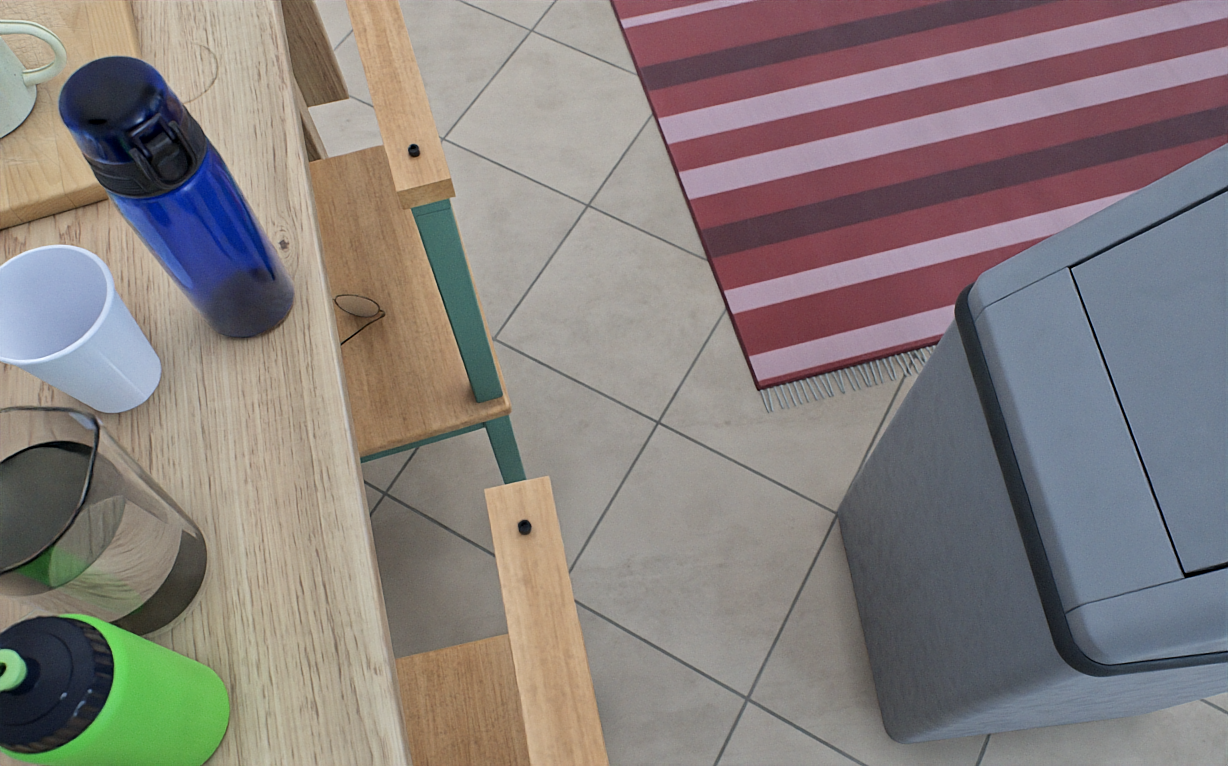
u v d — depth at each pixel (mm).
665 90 1807
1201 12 1881
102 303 692
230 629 640
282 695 622
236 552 663
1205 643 690
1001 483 851
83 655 470
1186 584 682
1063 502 760
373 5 758
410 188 681
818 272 1631
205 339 735
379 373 1057
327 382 718
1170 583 691
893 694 1245
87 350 623
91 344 623
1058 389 782
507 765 883
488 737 893
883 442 1175
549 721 525
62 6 857
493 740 892
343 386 723
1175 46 1844
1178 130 1756
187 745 566
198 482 685
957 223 1672
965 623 971
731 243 1658
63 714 459
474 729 897
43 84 818
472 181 1726
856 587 1370
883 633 1261
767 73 1823
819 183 1711
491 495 582
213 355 729
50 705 458
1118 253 768
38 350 677
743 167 1728
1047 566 776
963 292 892
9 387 719
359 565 658
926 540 1059
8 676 443
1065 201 1690
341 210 1152
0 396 716
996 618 893
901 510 1134
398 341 1074
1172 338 724
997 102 1788
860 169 1724
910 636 1150
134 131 534
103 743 486
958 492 952
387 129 704
